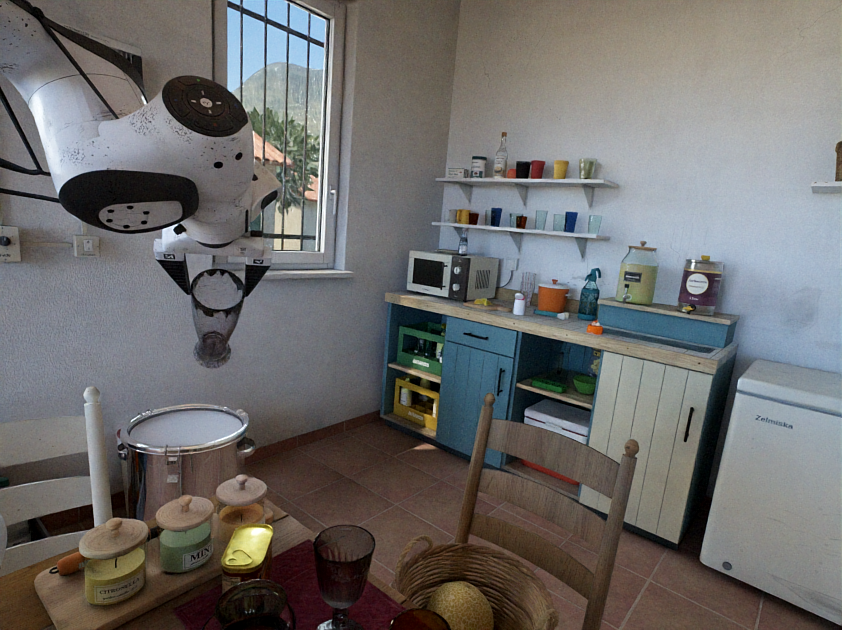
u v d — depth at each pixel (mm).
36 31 415
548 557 1129
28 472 1892
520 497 1181
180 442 1571
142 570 699
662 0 2489
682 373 2069
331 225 2848
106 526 682
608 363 2266
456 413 2861
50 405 1902
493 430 1221
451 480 2674
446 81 3268
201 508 770
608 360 2264
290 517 939
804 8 2156
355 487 2518
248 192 552
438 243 3531
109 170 425
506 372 2619
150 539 806
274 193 616
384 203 3050
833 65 2113
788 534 1868
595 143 2766
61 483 1014
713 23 2363
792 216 2242
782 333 2307
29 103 454
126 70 481
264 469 2613
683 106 2473
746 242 2361
